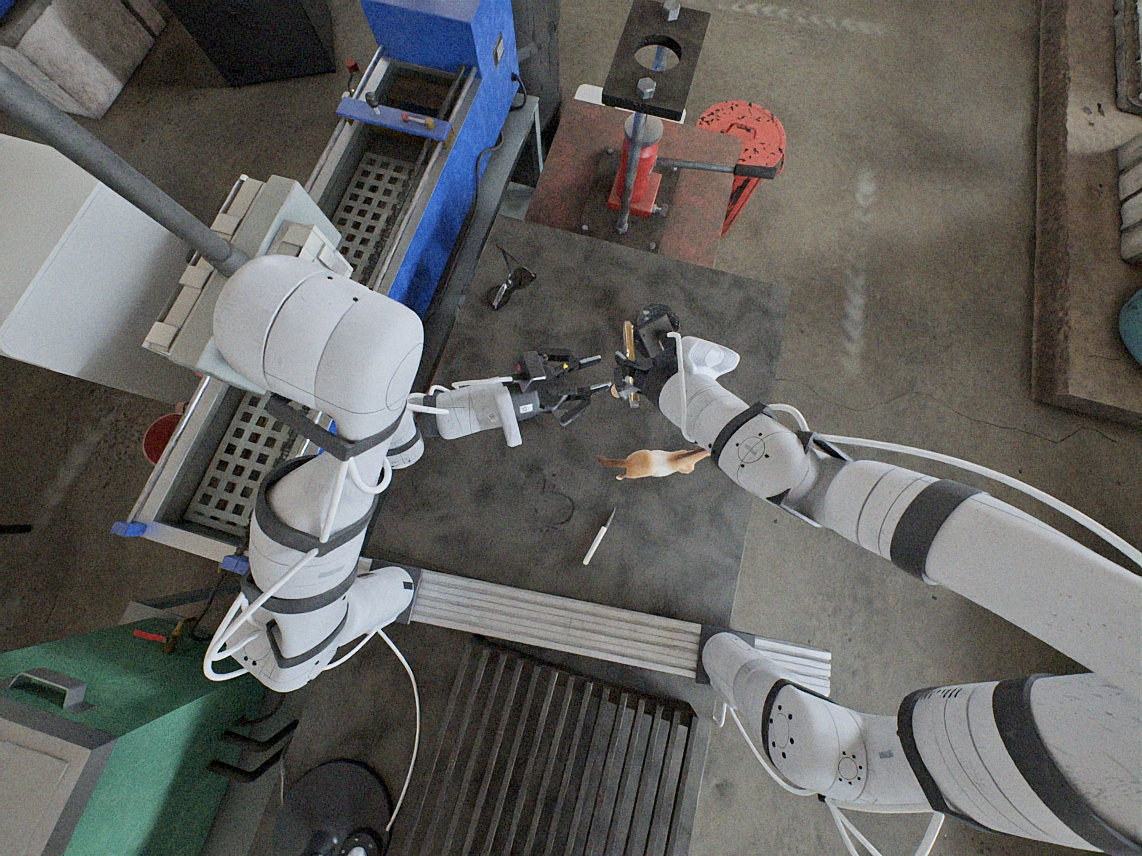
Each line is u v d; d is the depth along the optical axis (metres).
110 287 0.990
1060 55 2.083
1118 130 1.949
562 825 0.707
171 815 0.799
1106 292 1.744
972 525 0.245
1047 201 1.934
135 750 0.681
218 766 0.863
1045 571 0.215
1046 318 1.783
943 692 0.327
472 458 0.856
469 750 0.733
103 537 1.579
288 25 1.907
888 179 1.998
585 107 1.305
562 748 0.734
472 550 0.813
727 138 1.280
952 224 1.940
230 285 0.222
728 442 0.391
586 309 0.939
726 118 1.543
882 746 0.414
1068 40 2.082
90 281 0.951
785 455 0.343
